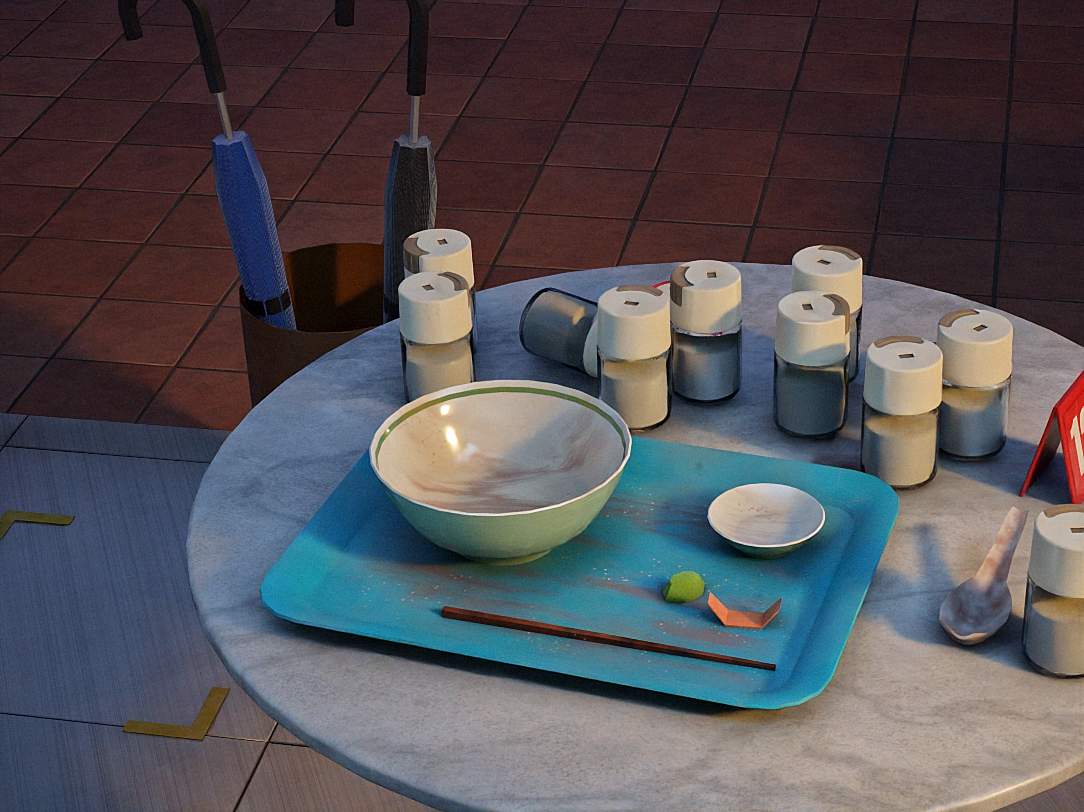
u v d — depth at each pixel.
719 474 1.723
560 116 4.289
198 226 3.921
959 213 3.855
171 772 2.623
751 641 1.548
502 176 4.057
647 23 4.707
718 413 1.833
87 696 2.758
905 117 4.226
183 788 2.597
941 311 1.973
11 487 3.189
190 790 2.594
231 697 2.746
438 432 1.707
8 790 2.605
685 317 1.801
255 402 2.699
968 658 1.534
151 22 4.823
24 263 3.818
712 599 1.566
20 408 3.384
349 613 1.594
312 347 2.586
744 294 2.014
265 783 2.601
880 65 4.457
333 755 1.485
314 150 4.191
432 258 1.858
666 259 3.743
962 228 3.804
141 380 3.447
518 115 4.300
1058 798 2.528
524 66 4.520
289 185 4.057
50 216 3.983
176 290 3.708
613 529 1.676
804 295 1.770
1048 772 1.431
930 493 1.717
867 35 4.603
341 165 4.127
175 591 2.948
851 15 4.707
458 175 4.069
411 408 1.692
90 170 4.149
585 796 1.423
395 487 1.652
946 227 3.810
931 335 1.935
